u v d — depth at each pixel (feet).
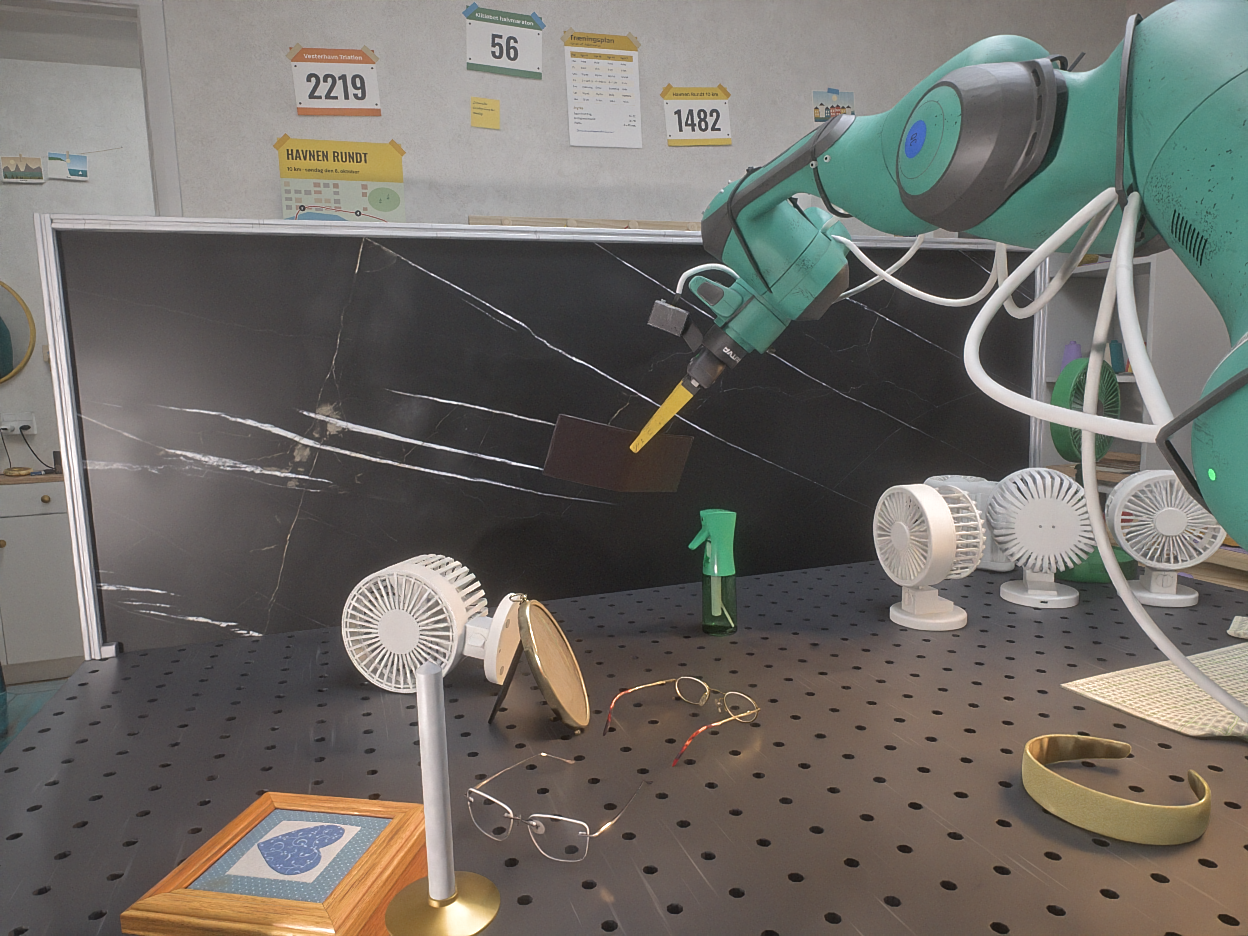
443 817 1.148
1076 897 1.935
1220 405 0.974
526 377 4.420
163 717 3.147
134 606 3.922
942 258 5.210
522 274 4.352
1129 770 2.519
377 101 6.699
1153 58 1.396
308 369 4.059
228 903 1.685
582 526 4.618
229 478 3.996
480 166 7.023
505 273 4.322
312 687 3.407
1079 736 2.565
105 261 3.728
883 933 1.833
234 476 4.002
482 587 4.468
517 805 2.425
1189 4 1.405
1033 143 1.573
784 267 2.923
